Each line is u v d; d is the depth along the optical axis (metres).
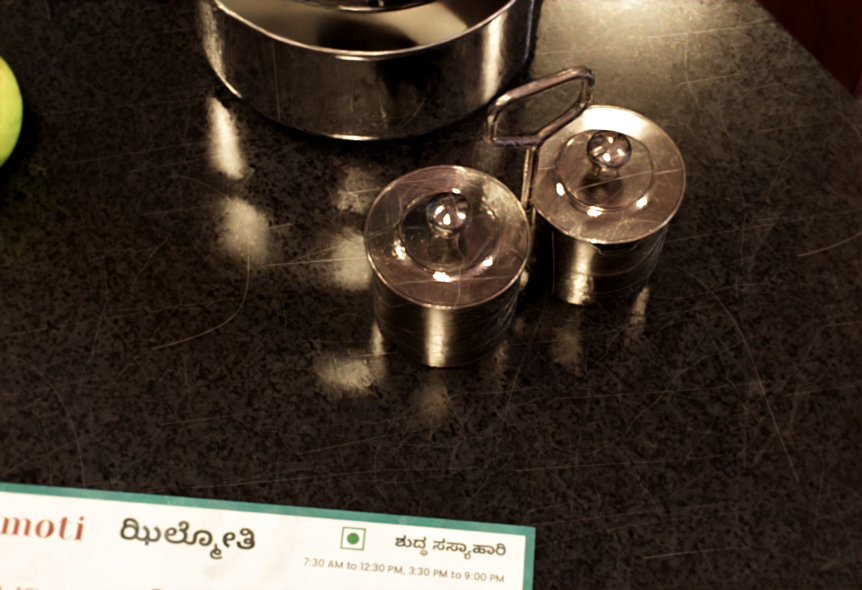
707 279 0.854
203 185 0.871
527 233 0.791
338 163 0.880
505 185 0.877
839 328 0.843
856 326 0.844
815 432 0.816
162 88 0.899
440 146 0.887
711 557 0.785
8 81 0.834
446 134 0.890
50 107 0.891
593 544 0.786
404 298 0.773
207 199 0.868
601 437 0.812
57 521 0.783
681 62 0.916
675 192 0.804
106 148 0.880
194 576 0.773
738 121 0.899
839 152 0.892
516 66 0.889
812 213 0.874
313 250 0.855
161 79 0.901
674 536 0.789
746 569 0.783
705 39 0.924
